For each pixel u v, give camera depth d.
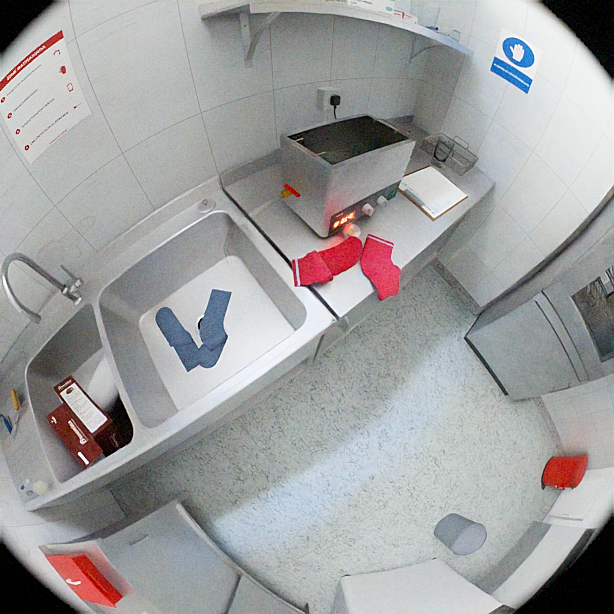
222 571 0.617
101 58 0.201
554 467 0.768
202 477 1.105
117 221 0.604
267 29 0.373
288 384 1.363
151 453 0.530
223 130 0.615
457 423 1.210
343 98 0.748
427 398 1.299
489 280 1.268
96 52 0.176
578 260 0.485
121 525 0.537
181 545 0.618
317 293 0.622
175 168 0.617
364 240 0.680
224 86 0.487
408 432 1.217
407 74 0.750
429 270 1.684
